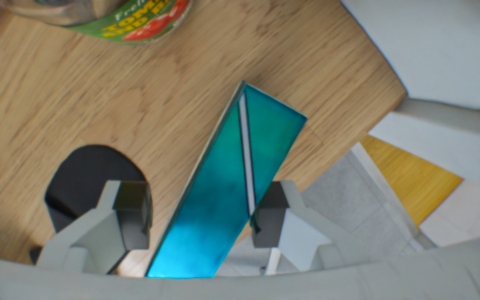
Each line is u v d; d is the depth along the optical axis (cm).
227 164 8.7
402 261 6.1
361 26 19.1
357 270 5.9
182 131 20.4
